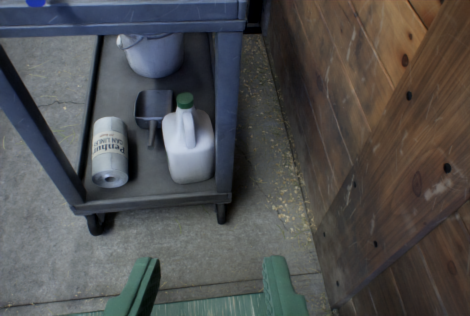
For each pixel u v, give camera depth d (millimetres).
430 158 586
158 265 187
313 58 1170
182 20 584
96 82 1343
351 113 915
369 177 799
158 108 1283
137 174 1128
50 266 1141
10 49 1695
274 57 1708
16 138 1411
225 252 1197
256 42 1817
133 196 1084
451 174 540
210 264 1172
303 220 1277
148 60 1294
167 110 1278
